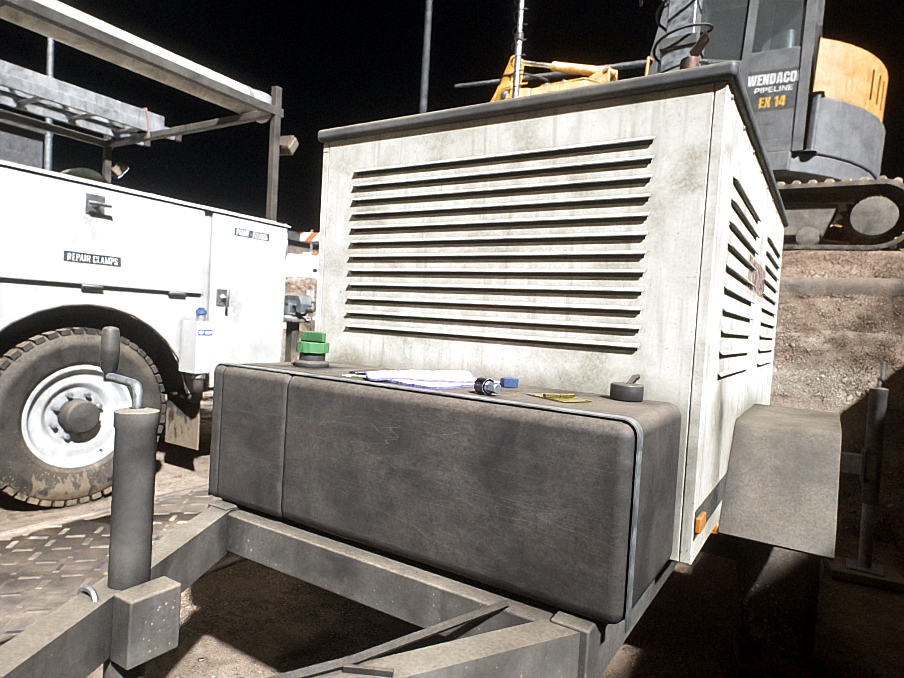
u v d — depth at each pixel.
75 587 1.930
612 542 0.848
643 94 1.159
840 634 1.935
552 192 1.259
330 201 1.599
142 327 3.246
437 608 0.982
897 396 3.400
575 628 0.856
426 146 1.432
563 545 0.886
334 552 1.105
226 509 1.275
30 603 1.817
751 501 1.396
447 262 1.400
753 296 1.674
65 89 3.790
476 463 0.966
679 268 1.123
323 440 1.147
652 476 0.936
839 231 4.188
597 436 0.859
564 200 1.237
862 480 2.381
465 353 1.373
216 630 1.726
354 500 1.105
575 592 0.876
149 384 2.935
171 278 2.960
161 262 2.911
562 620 0.873
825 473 1.371
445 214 1.403
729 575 2.346
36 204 2.449
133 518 0.899
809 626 1.403
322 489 1.149
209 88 3.174
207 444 4.031
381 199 1.551
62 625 0.796
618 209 1.184
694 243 1.109
